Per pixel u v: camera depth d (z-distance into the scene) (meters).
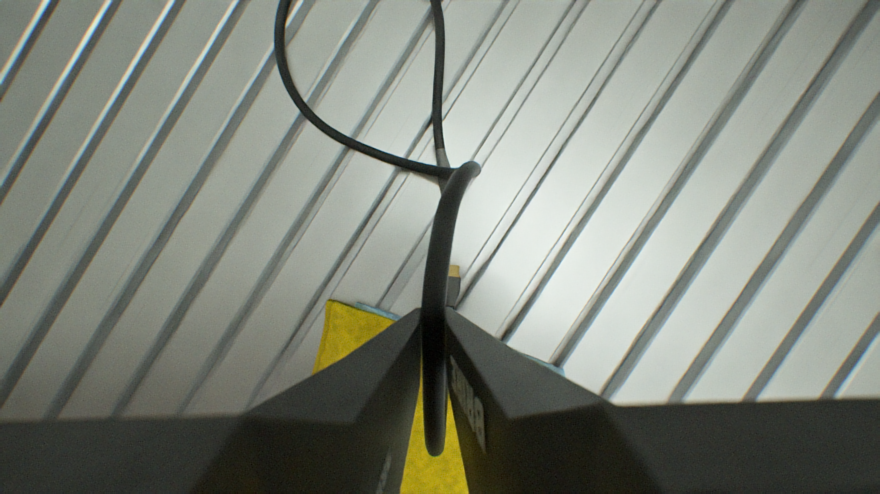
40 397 0.236
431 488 0.210
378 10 0.224
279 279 0.228
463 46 0.221
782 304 0.215
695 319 0.217
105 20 0.236
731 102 0.222
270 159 0.229
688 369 0.229
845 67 0.212
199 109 0.229
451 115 0.222
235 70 0.228
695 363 0.226
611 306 0.219
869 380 0.213
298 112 0.228
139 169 0.236
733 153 0.215
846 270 0.214
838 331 0.213
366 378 0.051
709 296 0.217
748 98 0.214
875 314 0.212
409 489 0.211
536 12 0.219
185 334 0.232
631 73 0.217
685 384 0.224
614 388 0.223
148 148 0.233
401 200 0.224
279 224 0.228
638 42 0.217
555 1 0.219
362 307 0.219
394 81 0.236
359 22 0.229
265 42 0.227
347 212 0.226
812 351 0.214
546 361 0.221
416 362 0.078
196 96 0.229
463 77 0.234
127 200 0.241
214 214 0.230
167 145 0.231
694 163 0.219
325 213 0.227
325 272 0.227
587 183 0.219
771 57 0.213
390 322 0.208
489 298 0.223
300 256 0.228
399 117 0.224
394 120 0.224
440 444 0.105
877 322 0.217
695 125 0.216
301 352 0.228
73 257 0.234
